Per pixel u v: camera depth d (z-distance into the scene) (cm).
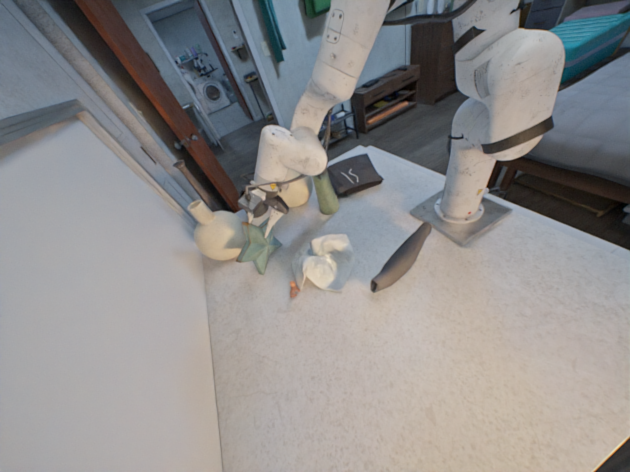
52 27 95.8
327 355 49.1
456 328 45.4
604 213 126.1
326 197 76.5
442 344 44.2
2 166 34.2
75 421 25.7
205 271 80.6
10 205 32.1
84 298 34.6
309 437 40.5
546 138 111.7
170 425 36.2
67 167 46.7
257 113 484.4
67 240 37.4
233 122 549.6
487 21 31.5
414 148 230.5
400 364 44.0
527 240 53.7
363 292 56.8
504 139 37.2
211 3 360.3
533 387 36.6
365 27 31.4
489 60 32.5
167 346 44.9
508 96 32.3
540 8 255.0
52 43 98.2
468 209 58.1
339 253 64.0
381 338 48.2
